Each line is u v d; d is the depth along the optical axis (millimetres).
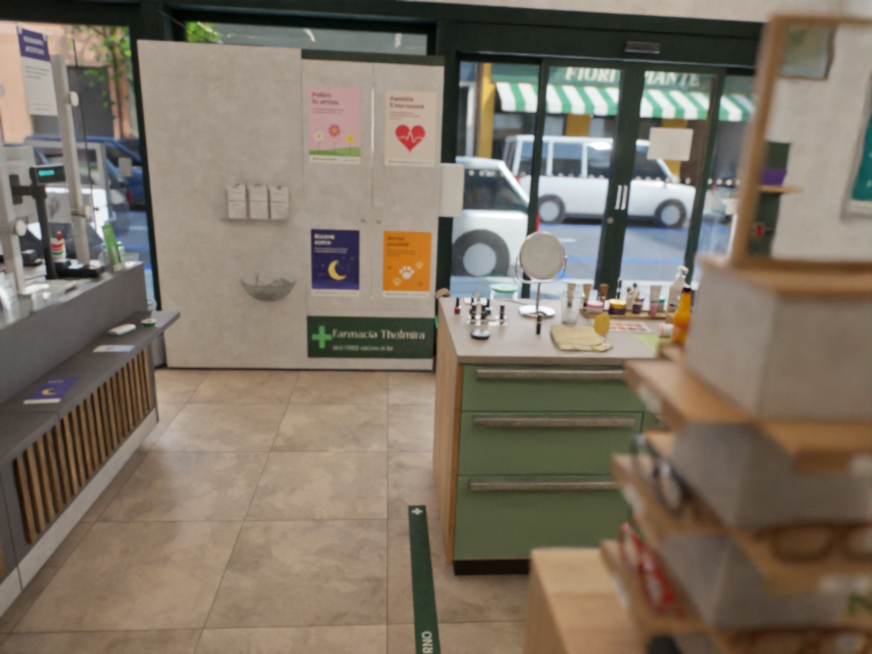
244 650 1942
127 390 2841
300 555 2393
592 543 2248
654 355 2060
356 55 3711
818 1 4153
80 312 2418
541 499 2178
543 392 2058
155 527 2525
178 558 2348
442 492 2410
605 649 779
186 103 3719
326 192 3932
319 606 2137
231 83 3706
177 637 1982
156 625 2026
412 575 2308
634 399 2091
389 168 3918
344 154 3872
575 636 798
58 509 2254
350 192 3943
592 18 4066
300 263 4051
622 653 774
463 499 2154
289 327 4170
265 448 3197
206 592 2180
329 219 3982
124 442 2848
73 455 2381
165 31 3919
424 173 3944
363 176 3921
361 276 4106
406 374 4286
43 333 2159
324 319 4169
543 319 2433
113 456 2730
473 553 2222
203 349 4169
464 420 2066
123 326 2637
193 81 3687
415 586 2251
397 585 2253
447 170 4022
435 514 2691
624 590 729
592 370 2025
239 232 3963
